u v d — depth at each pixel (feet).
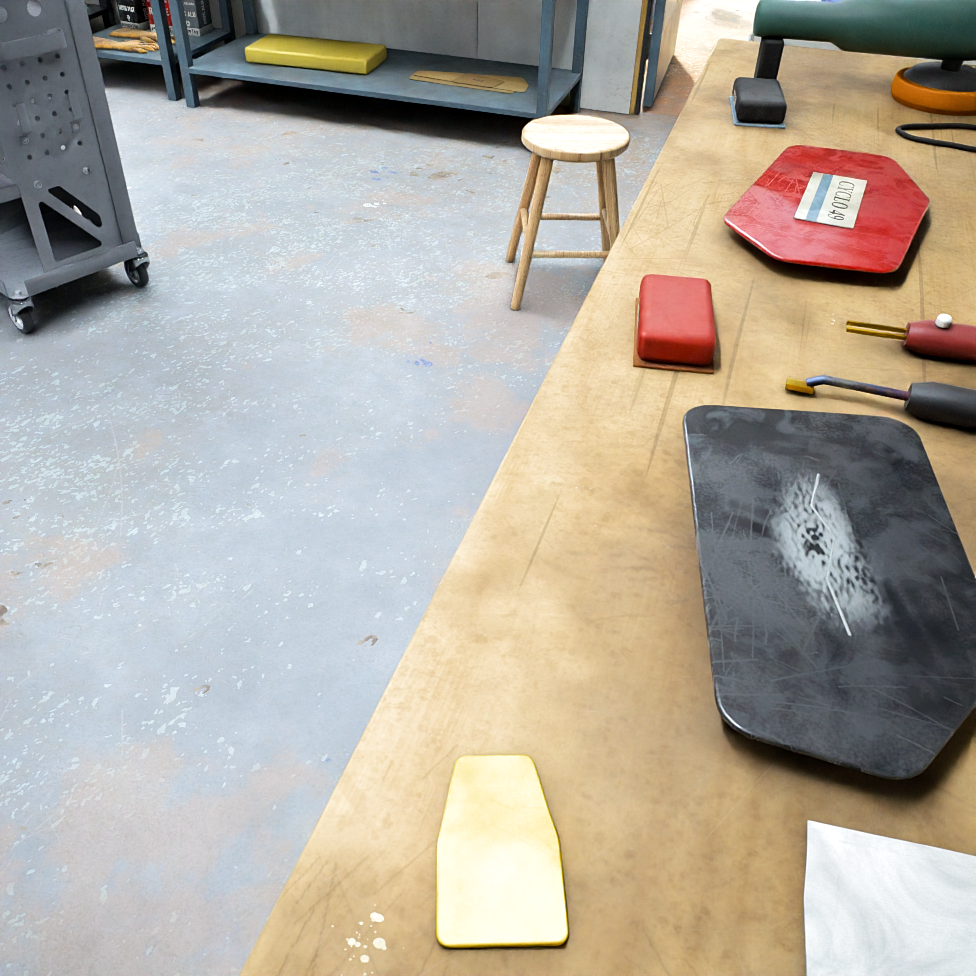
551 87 12.375
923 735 1.606
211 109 12.974
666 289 2.758
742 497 2.082
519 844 1.503
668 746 1.667
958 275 3.103
